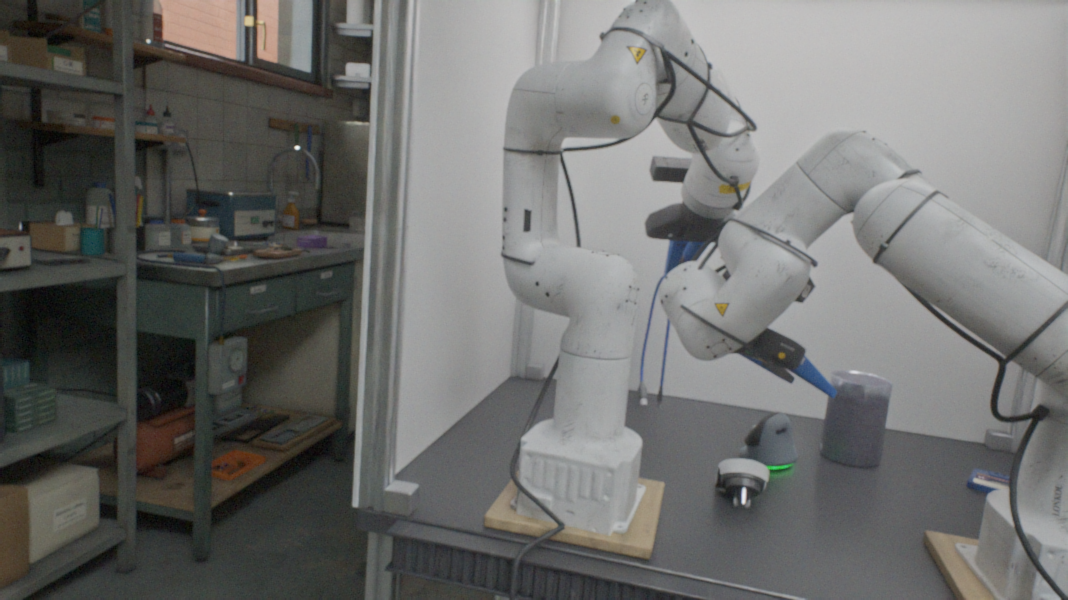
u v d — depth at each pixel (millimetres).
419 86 846
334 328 2924
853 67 1213
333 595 2066
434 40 872
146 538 2288
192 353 2939
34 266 1810
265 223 2802
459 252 1044
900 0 1184
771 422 1035
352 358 2933
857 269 1254
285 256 2383
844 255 1256
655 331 1351
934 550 820
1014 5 1149
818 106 1233
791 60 1233
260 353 3018
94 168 2383
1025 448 692
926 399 1257
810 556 802
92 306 2139
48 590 1999
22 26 2048
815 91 1231
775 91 1246
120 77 1879
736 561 776
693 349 860
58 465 2045
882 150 775
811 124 1240
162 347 2771
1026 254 634
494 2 1061
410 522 805
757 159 923
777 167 1262
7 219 2057
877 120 1215
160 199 2658
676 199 1309
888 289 1247
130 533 2091
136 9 2475
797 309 1286
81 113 2316
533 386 1348
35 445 1761
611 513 771
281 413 2964
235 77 2975
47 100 2200
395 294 777
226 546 2276
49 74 1681
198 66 2739
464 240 1058
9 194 2119
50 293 2166
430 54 866
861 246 710
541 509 792
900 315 1248
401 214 768
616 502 784
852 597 728
